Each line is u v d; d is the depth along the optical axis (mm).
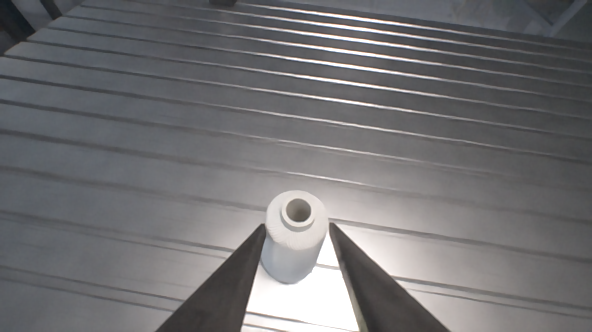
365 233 260
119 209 260
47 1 1181
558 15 2640
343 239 132
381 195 289
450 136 354
